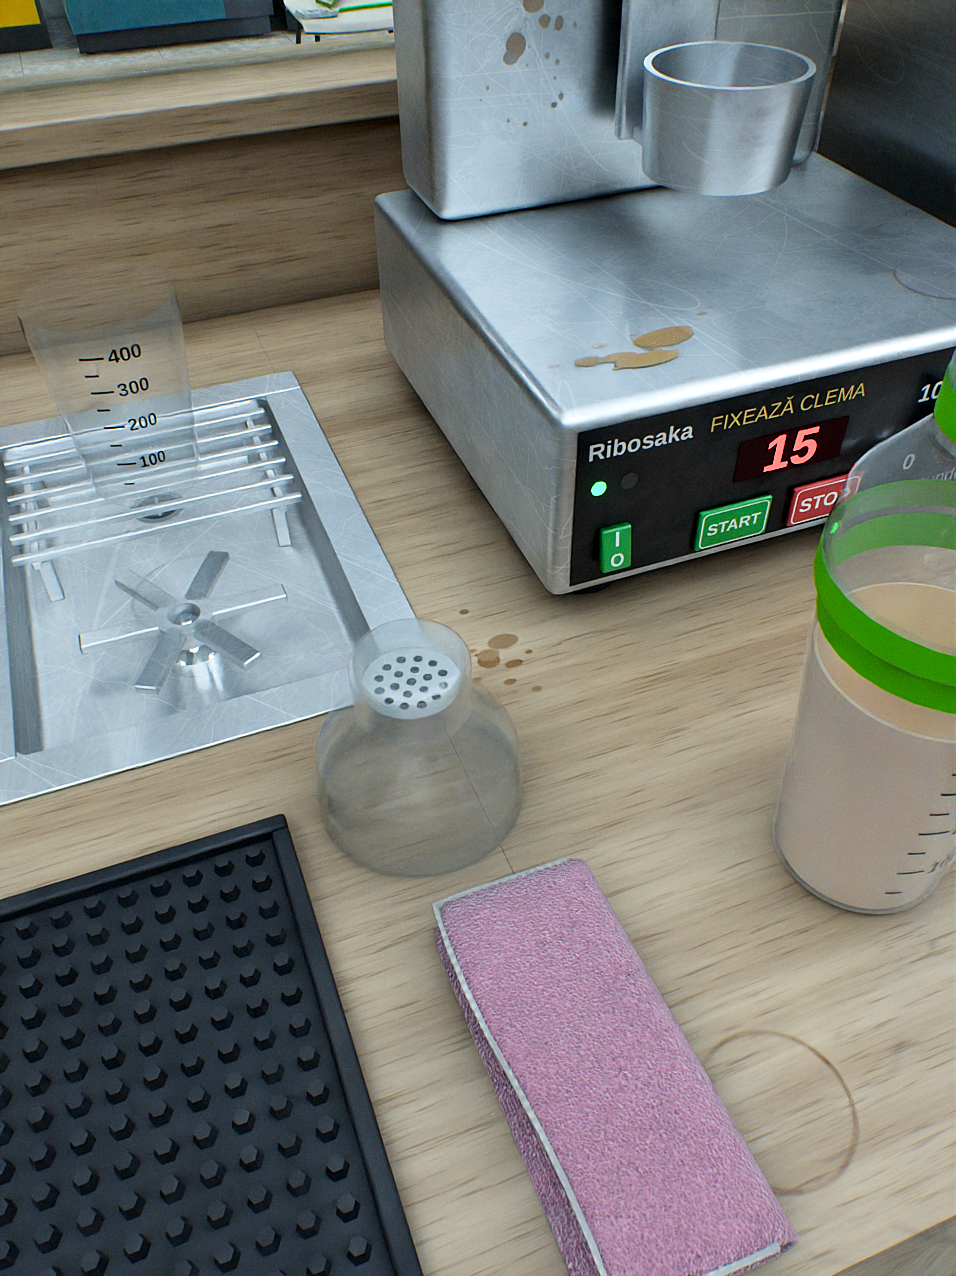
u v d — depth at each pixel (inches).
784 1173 13.29
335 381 28.19
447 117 21.82
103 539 23.41
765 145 19.63
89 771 18.23
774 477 20.26
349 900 16.33
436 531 23.24
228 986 15.13
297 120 27.75
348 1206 12.74
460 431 23.07
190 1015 14.81
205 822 17.48
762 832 17.15
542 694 19.52
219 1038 14.55
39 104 26.62
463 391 22.07
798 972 15.32
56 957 15.51
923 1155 13.42
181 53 182.76
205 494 24.63
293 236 30.41
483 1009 14.09
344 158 29.49
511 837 17.16
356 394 27.67
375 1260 12.50
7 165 25.96
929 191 25.74
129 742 18.70
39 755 18.51
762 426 19.23
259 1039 14.30
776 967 15.38
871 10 25.98
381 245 25.33
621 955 14.69
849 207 23.94
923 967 15.34
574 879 15.59
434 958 15.57
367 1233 12.71
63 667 22.65
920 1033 14.61
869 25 26.17
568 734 18.78
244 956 15.46
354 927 15.98
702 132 19.48
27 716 20.54
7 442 26.06
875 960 15.44
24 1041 14.57
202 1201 13.01
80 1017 14.81
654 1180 12.48
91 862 16.93
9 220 27.39
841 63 27.45
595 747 18.55
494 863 16.79
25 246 27.94
